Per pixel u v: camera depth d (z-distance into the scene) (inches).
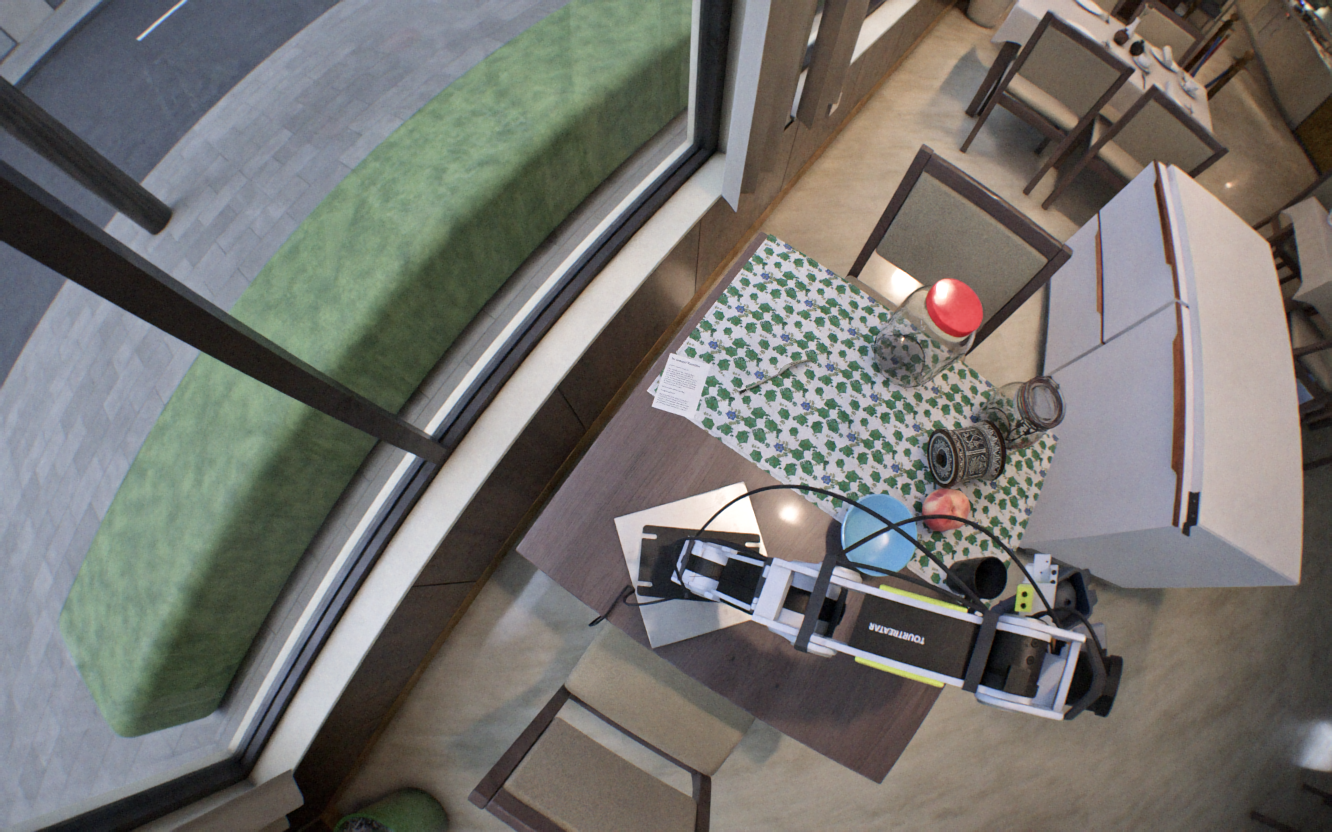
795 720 31.71
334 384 26.43
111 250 10.14
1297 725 52.48
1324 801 45.74
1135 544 42.90
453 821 51.45
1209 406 35.43
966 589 14.84
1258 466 33.84
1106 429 48.82
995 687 12.98
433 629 52.58
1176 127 49.70
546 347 46.43
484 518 49.00
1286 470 33.83
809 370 38.81
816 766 55.77
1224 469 33.61
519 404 44.86
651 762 55.64
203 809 25.63
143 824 19.65
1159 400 40.56
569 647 59.56
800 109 53.01
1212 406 35.46
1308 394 75.27
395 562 40.46
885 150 83.68
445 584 48.84
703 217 53.00
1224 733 53.75
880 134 84.93
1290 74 110.77
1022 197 82.91
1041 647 12.98
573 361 46.14
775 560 18.04
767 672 32.69
